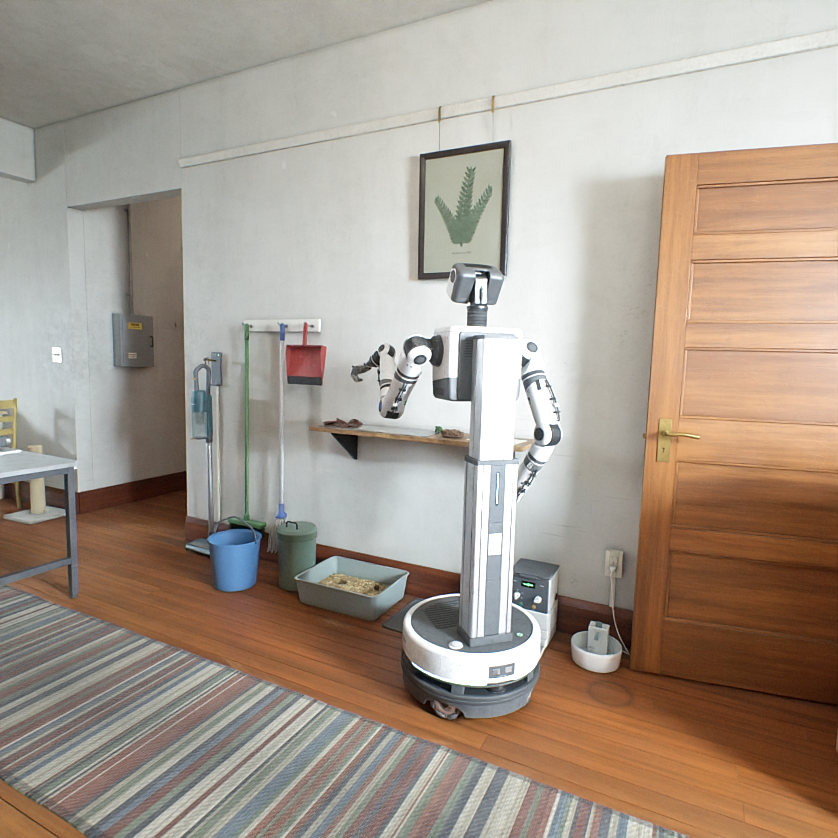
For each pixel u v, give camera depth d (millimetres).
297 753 1737
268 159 3145
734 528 2115
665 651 2218
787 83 2040
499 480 1893
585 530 2509
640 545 2207
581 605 2531
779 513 2066
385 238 2848
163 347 4804
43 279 4200
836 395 1979
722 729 1916
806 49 1999
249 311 3302
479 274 2009
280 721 1886
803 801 1605
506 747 1796
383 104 2790
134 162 3644
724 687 2169
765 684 2123
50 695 1994
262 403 3316
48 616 2584
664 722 1945
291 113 3048
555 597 2492
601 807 1557
